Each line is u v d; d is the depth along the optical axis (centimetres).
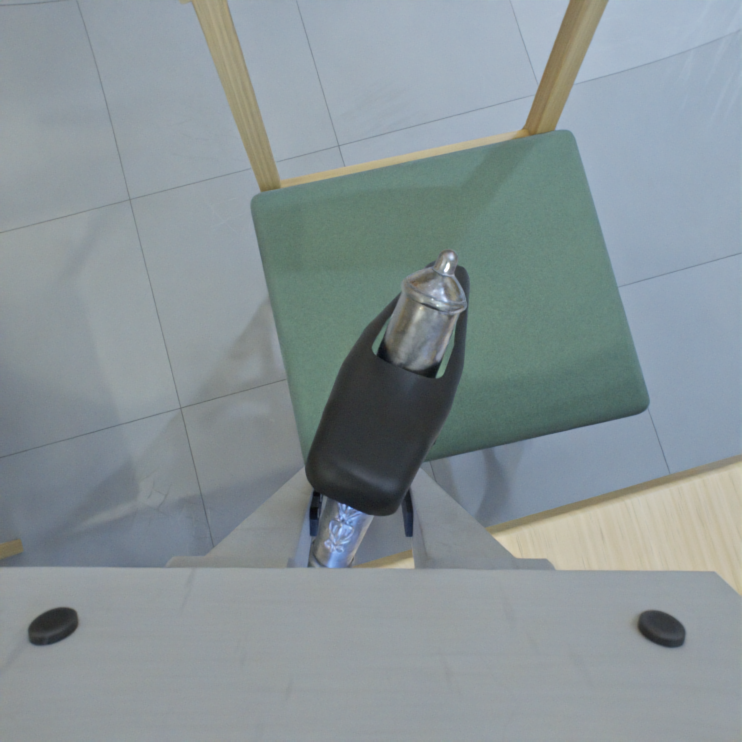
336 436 11.9
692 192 114.9
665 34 119.1
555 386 65.5
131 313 111.1
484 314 66.5
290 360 65.9
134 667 7.3
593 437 108.7
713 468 37.2
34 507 106.5
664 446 108.6
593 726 6.5
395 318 14.0
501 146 69.2
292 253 67.3
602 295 66.9
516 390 65.4
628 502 36.4
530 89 117.5
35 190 114.1
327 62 118.0
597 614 8.4
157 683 7.0
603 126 116.6
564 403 65.3
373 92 117.2
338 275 67.0
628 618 8.3
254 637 7.8
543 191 68.4
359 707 6.7
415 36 118.8
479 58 118.3
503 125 116.5
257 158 65.1
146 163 115.0
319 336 66.1
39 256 112.4
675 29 119.2
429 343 13.8
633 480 107.7
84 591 8.8
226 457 107.8
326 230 67.7
